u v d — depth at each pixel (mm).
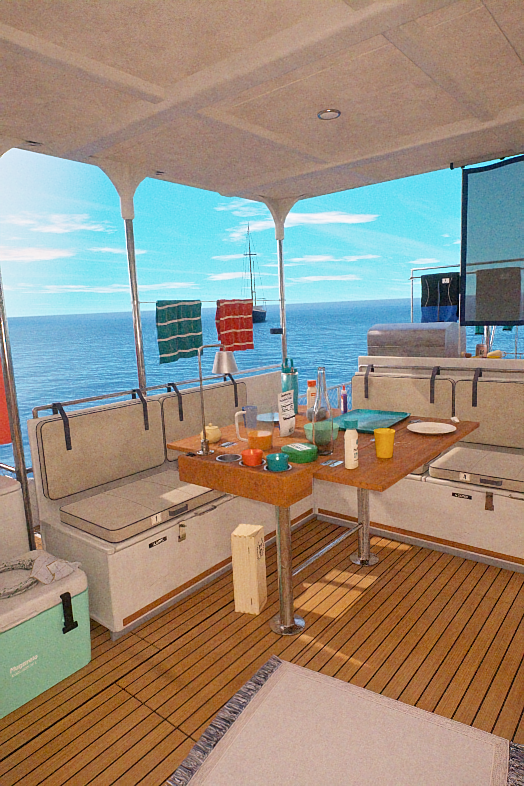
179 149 2355
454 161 2764
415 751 1442
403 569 2461
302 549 2716
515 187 2592
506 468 2442
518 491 2310
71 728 1591
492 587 2269
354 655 1866
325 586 2342
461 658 1824
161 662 1877
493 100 1954
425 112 2044
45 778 1421
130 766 1446
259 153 2469
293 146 2328
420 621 2049
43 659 1723
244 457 1705
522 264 2625
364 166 2780
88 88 1695
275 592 2311
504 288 2708
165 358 2817
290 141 2293
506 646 1877
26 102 1780
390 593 2260
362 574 2432
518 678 1715
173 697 1701
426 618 2067
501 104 1997
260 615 2140
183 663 1866
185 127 2085
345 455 1691
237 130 2074
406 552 2629
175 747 1503
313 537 2854
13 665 1643
